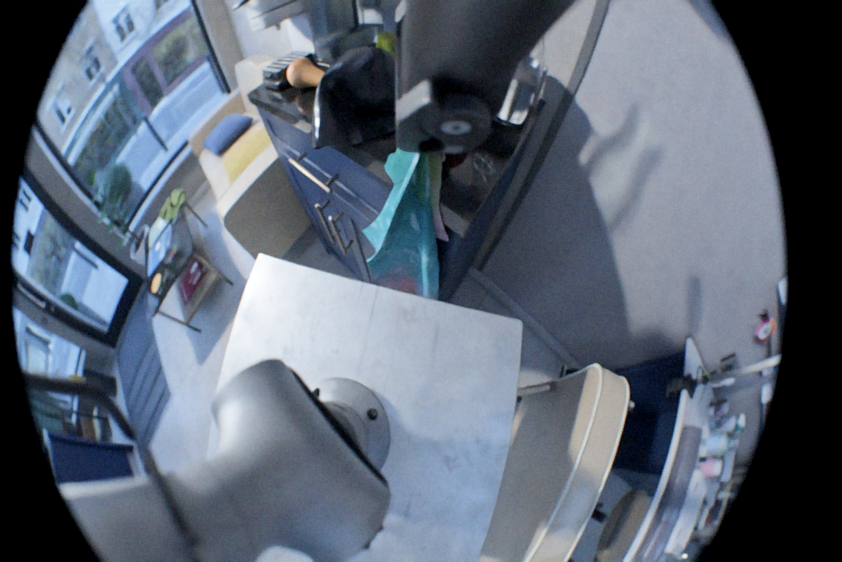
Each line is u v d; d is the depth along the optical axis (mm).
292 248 1288
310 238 1310
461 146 150
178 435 794
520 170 588
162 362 972
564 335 892
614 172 351
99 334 711
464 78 80
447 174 274
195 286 1019
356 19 327
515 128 321
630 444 568
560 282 733
